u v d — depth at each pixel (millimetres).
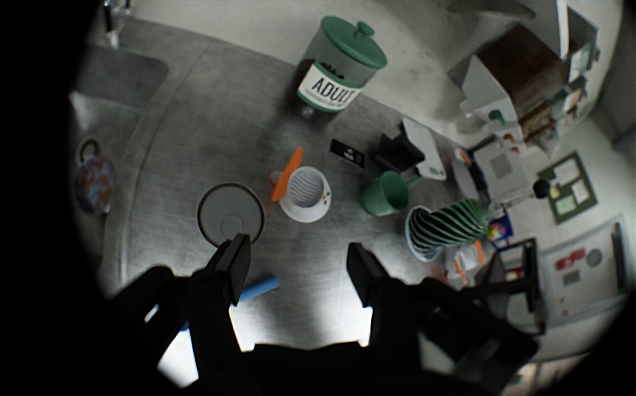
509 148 713
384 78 506
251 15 274
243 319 125
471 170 821
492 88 372
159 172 139
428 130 746
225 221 142
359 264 83
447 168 685
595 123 1004
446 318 1095
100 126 126
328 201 271
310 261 223
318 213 251
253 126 269
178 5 179
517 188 783
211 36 276
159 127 156
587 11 228
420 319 58
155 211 118
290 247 217
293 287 187
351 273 92
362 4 311
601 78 539
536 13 170
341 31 245
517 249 1496
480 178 771
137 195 106
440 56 455
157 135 151
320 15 317
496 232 576
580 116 1003
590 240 1265
